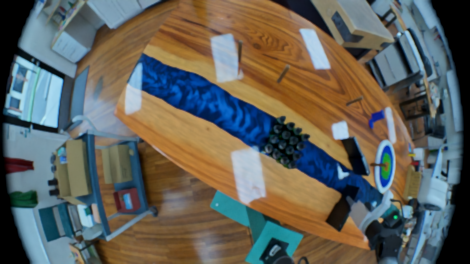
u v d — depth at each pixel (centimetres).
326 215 42.9
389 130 45.5
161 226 115.0
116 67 130.1
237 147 45.3
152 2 124.9
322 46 48.8
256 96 46.7
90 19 110.9
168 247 113.0
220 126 45.9
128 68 129.4
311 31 49.5
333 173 44.3
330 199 43.4
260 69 47.5
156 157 120.7
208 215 116.3
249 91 46.8
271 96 46.7
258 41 48.6
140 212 100.2
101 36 137.6
